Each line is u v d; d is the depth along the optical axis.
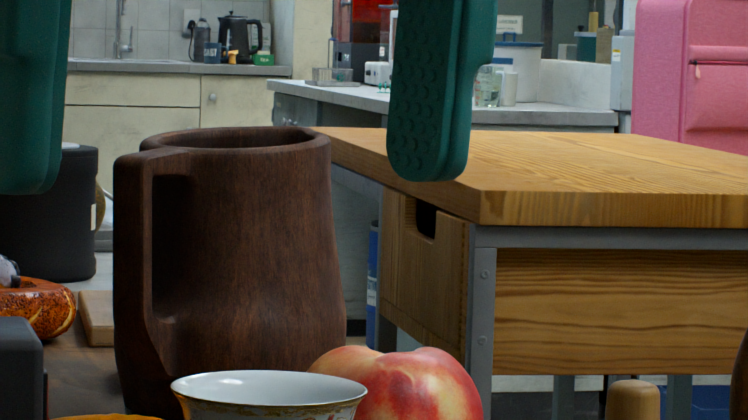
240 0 10.018
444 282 2.161
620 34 6.006
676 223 2.074
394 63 0.505
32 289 1.522
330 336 1.163
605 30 6.418
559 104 6.413
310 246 1.155
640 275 2.111
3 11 0.417
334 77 7.903
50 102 0.424
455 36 0.490
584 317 2.104
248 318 1.132
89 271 1.910
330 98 6.936
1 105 0.425
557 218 2.050
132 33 9.841
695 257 2.121
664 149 2.781
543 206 2.046
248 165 1.133
